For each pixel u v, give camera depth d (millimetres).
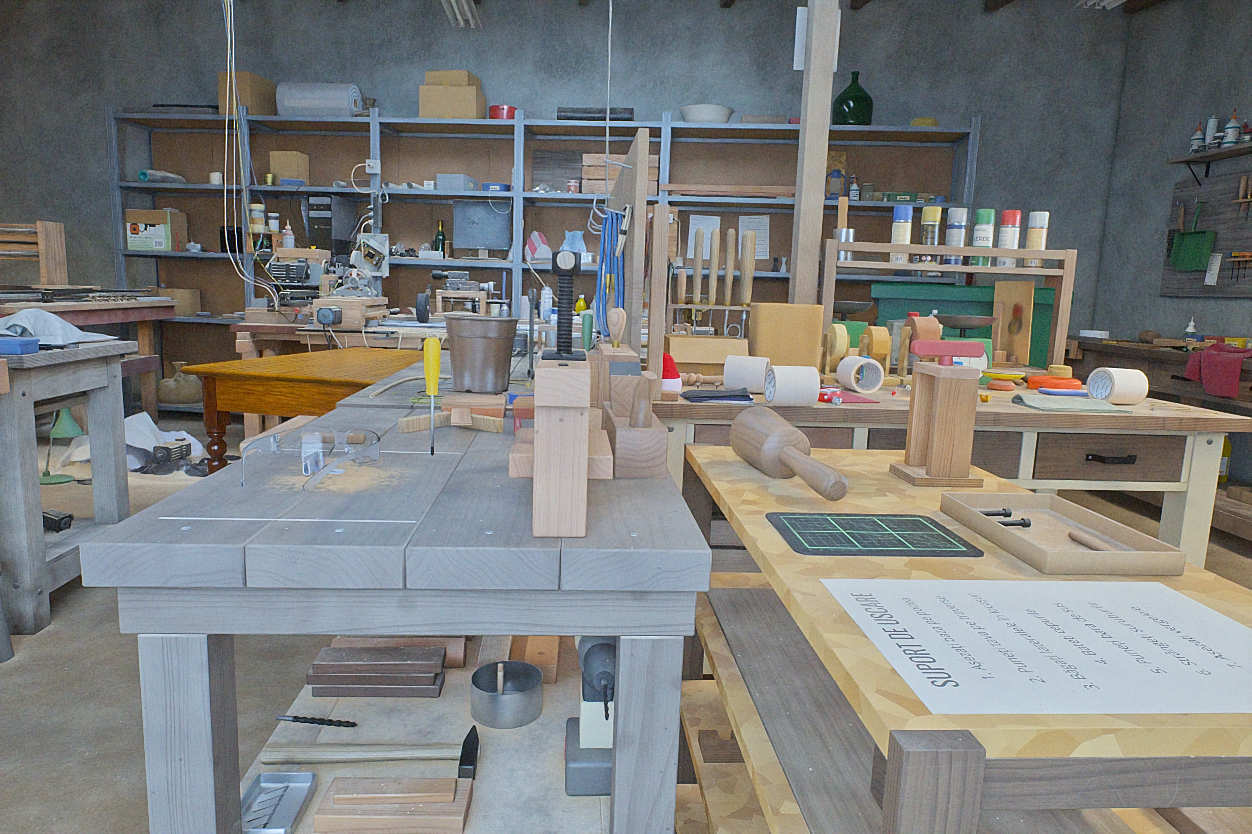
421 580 706
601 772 926
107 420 2750
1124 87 5178
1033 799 448
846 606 602
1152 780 451
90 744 1843
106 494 2790
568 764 924
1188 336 4346
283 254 4715
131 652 2293
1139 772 450
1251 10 4217
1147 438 2065
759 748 764
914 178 5395
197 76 5832
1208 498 2101
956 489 988
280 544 695
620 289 1704
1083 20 5170
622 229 1491
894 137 5232
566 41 5525
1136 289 5022
